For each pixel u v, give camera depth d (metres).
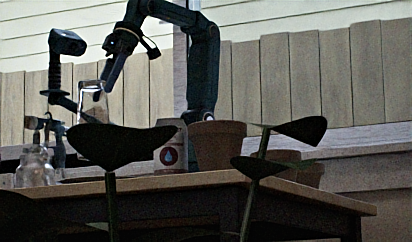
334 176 2.800
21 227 1.055
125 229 2.893
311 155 2.805
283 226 2.721
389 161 2.745
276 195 2.236
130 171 3.024
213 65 2.747
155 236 1.331
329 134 2.942
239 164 1.285
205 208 2.094
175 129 0.958
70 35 2.874
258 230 2.748
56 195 2.194
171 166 2.169
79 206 2.215
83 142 0.970
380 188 2.744
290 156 2.462
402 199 2.732
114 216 1.017
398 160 2.735
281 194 2.221
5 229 1.056
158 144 0.991
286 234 2.715
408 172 2.720
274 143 3.006
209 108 2.724
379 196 2.758
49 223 1.042
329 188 2.801
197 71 2.747
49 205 2.246
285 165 1.190
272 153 2.457
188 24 2.722
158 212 2.136
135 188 2.120
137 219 2.154
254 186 1.321
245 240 1.297
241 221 2.061
